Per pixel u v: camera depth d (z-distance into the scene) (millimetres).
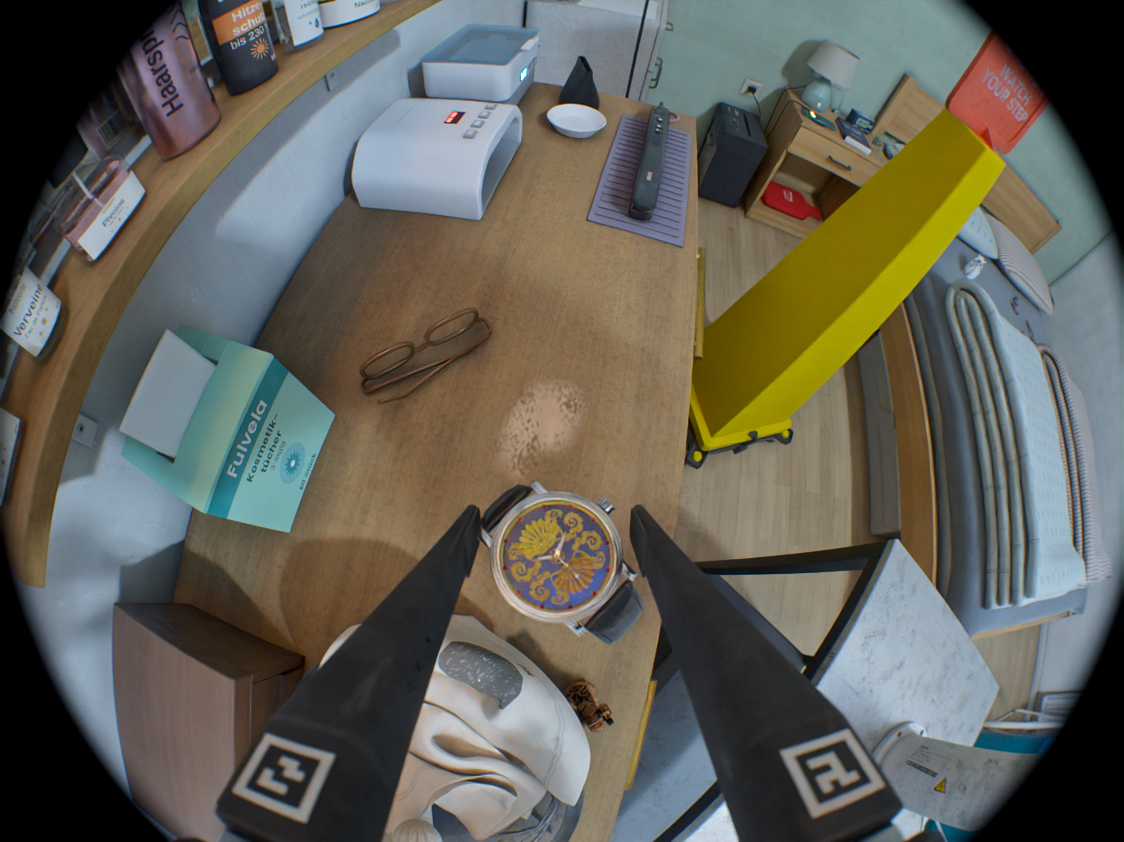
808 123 1075
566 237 439
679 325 414
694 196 496
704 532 1111
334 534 305
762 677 59
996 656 1024
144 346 212
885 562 383
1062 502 651
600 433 364
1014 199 1054
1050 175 790
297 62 177
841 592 1086
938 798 175
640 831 604
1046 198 917
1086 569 533
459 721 233
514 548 130
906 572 379
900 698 323
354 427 339
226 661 188
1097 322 941
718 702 61
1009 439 657
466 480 336
